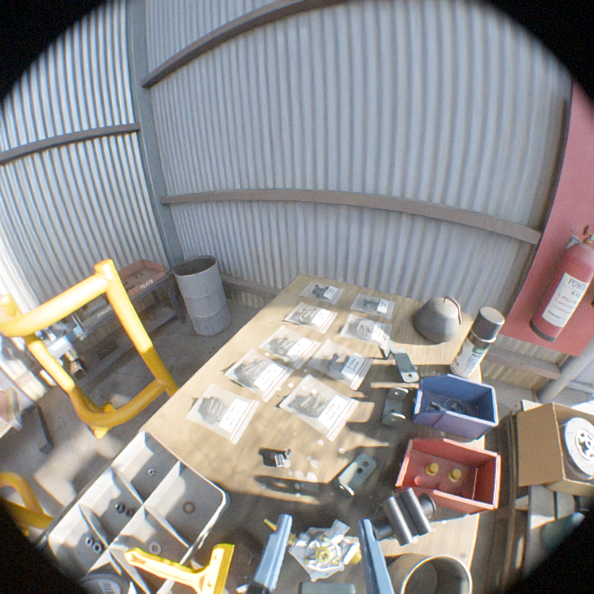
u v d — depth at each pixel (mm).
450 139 813
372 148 1028
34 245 1069
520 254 897
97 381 1454
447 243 1102
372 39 670
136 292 1551
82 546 175
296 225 1520
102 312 1318
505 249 927
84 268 1511
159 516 257
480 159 783
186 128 1462
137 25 872
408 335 642
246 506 305
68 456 901
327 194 1196
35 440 906
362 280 1513
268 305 803
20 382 1002
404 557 202
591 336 692
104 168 1393
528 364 1039
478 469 297
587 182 451
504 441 925
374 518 210
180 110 1380
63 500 663
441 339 581
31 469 727
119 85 1151
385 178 1091
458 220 924
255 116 1193
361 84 850
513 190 770
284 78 978
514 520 492
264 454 389
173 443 397
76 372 1312
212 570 186
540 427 676
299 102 1043
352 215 1291
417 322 637
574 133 391
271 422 448
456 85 640
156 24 915
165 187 1928
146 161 1660
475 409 411
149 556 175
